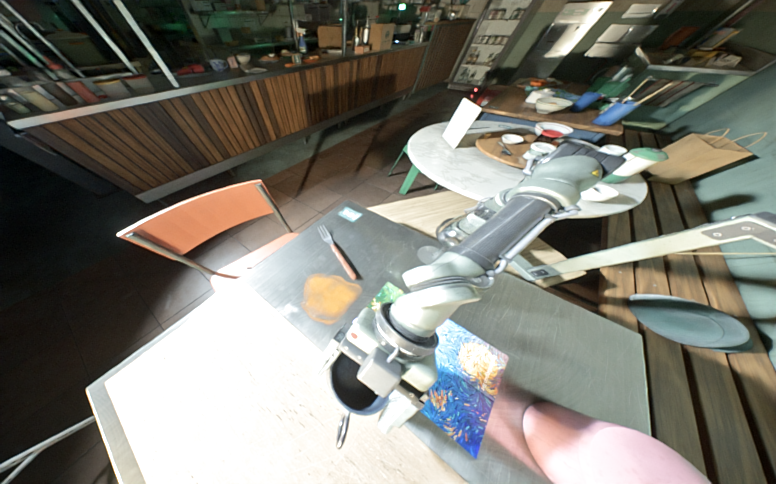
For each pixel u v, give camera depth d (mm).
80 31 6367
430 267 196
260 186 615
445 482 257
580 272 628
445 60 3423
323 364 246
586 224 1411
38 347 924
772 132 960
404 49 2400
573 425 247
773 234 241
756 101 1143
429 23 2591
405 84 2988
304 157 2103
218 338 374
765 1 1753
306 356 353
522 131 992
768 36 1427
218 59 1431
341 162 2026
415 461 270
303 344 366
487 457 272
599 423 236
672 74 1453
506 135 832
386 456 273
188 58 4819
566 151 265
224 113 1406
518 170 753
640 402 308
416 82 3200
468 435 286
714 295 675
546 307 407
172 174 1415
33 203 1634
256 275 464
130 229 478
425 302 182
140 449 280
